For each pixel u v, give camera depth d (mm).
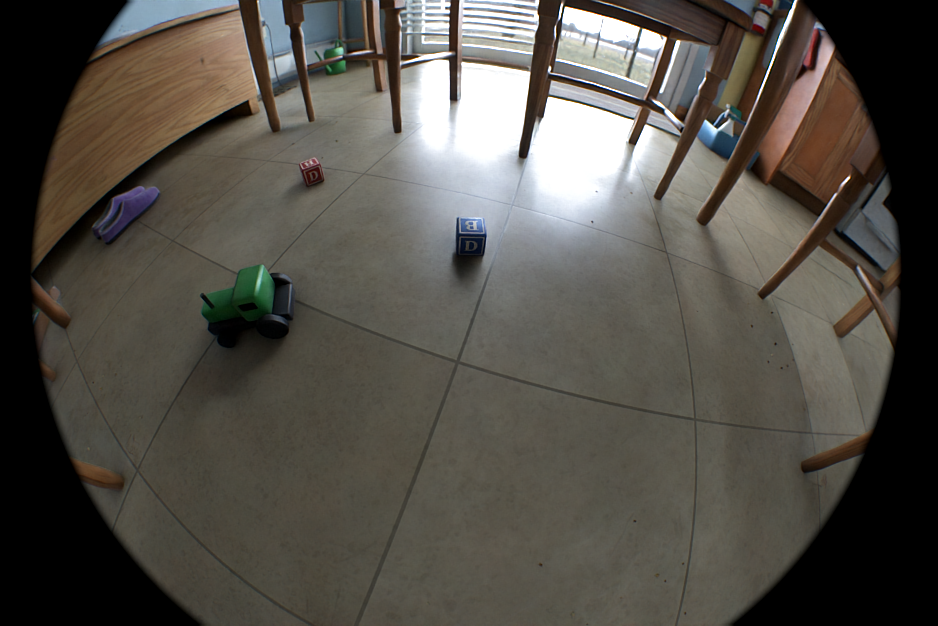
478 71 1350
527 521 198
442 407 267
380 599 142
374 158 581
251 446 213
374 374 283
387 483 214
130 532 101
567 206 506
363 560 165
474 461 234
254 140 674
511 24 1213
